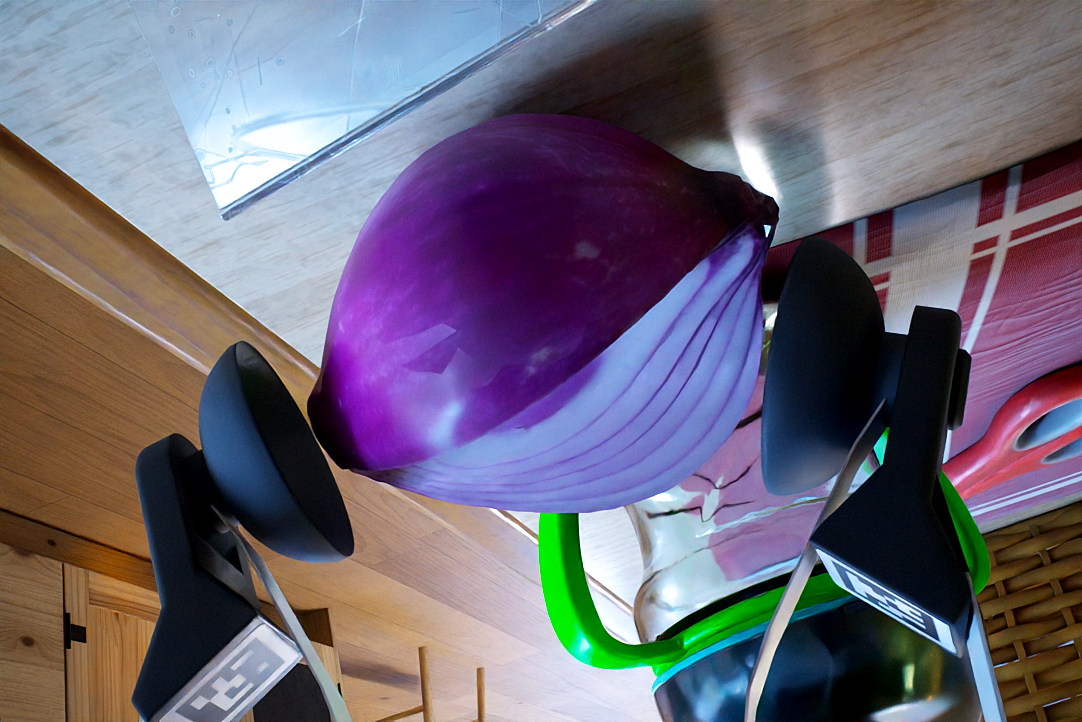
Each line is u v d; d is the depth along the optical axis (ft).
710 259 0.531
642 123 0.636
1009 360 1.117
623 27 0.564
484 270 0.465
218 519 0.561
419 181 0.506
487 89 0.578
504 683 13.042
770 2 0.577
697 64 0.604
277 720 7.567
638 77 0.600
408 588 9.065
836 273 0.500
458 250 0.471
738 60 0.610
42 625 5.696
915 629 0.475
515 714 14.844
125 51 0.495
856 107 0.677
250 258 0.649
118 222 0.598
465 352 0.463
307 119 0.316
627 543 1.321
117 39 0.488
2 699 5.244
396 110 0.306
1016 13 0.638
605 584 1.450
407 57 0.305
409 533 7.991
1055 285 0.984
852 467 0.499
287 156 0.318
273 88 0.319
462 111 0.587
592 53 0.575
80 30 0.479
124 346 5.019
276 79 0.319
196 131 0.328
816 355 0.479
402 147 0.600
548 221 0.470
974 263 0.902
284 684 7.841
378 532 7.815
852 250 0.829
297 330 0.729
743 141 0.677
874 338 0.503
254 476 0.520
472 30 0.299
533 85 0.584
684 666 0.711
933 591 0.420
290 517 0.525
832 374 0.482
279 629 0.513
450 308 0.467
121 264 0.624
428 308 0.472
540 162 0.489
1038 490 1.610
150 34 0.332
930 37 0.637
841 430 0.493
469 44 0.300
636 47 0.580
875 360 0.504
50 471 5.834
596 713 16.394
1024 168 0.790
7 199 0.556
